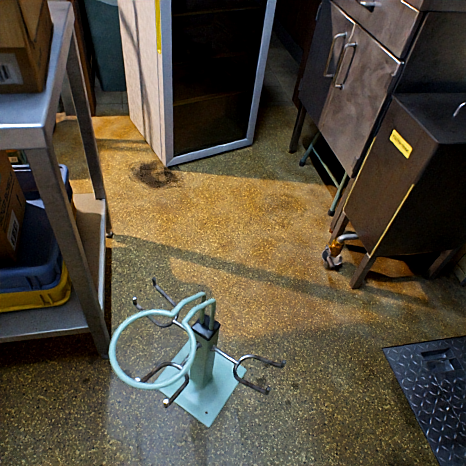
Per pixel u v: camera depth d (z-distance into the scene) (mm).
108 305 1233
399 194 1055
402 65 1030
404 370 1167
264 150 1903
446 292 1388
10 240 928
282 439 1006
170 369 1102
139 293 1274
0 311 954
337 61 1338
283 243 1485
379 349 1209
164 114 1524
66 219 674
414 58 1019
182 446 974
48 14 742
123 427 993
